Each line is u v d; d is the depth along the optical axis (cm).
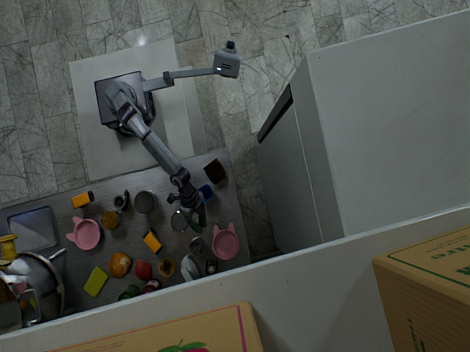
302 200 156.0
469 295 34.5
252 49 291.3
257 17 292.1
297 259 55.9
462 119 110.1
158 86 193.1
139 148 213.4
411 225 56.5
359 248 56.2
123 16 289.5
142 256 207.8
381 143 109.4
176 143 214.0
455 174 109.6
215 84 289.8
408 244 56.4
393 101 109.8
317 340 55.7
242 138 289.2
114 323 55.0
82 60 214.0
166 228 208.5
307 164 135.0
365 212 108.7
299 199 161.7
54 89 286.8
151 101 209.5
